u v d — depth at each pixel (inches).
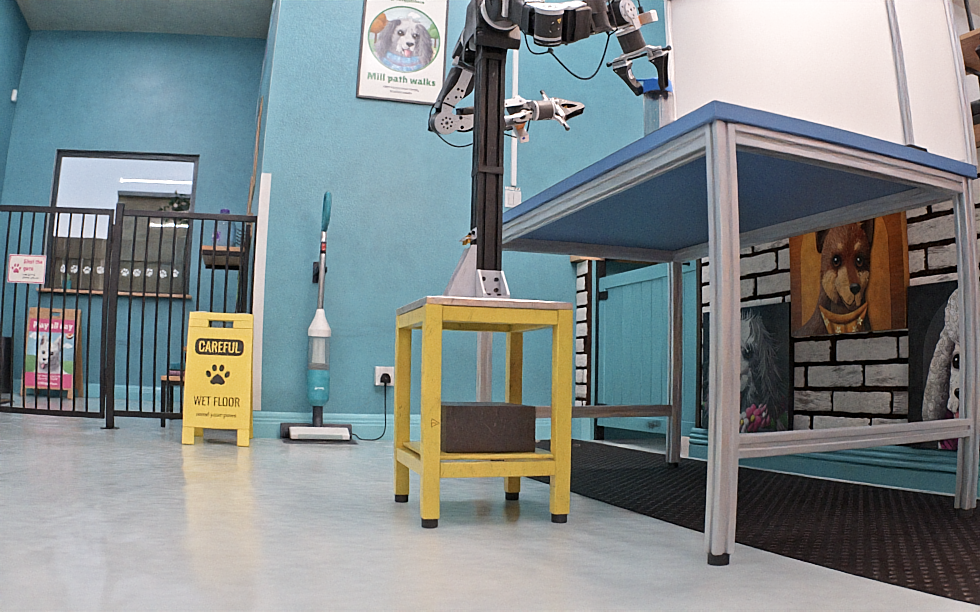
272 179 141.82
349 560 49.74
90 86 249.95
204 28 260.30
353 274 145.99
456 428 65.73
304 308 142.36
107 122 251.88
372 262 147.41
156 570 42.31
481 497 79.43
